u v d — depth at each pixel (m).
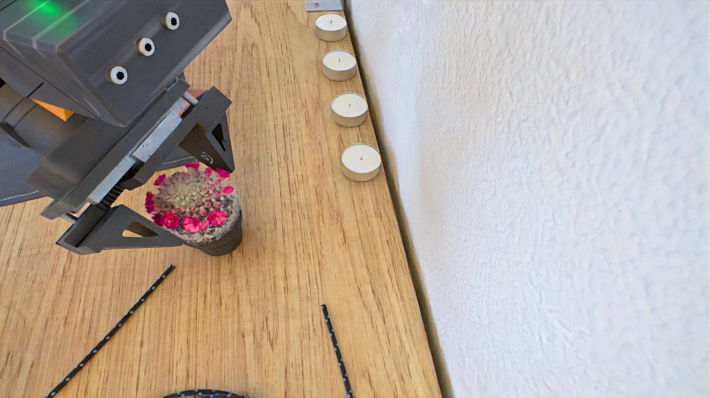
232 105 0.414
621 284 0.116
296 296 0.313
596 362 0.131
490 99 0.179
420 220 0.316
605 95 0.113
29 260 0.317
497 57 0.168
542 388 0.166
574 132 0.127
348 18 0.541
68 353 0.283
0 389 0.270
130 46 0.112
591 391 0.135
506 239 0.180
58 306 0.300
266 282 0.317
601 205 0.120
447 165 0.242
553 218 0.144
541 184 0.148
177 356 0.286
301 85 0.434
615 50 0.107
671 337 0.101
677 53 0.090
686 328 0.097
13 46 0.101
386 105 0.382
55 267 0.315
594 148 0.119
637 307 0.111
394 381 0.284
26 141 0.201
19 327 0.291
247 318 0.302
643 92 0.100
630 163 0.107
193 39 0.134
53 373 0.276
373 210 0.357
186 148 0.275
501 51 0.165
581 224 0.129
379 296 0.316
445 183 0.249
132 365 0.281
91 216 0.230
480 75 0.185
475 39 0.186
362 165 0.365
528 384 0.177
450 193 0.243
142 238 0.232
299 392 0.277
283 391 0.277
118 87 0.114
